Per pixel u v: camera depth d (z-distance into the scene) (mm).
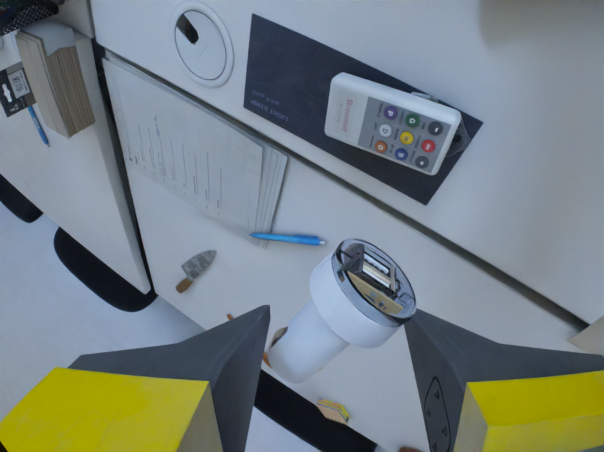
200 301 878
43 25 408
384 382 659
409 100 261
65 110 467
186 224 645
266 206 479
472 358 74
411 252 407
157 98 446
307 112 344
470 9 223
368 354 617
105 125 558
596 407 52
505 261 339
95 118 531
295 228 488
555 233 293
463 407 63
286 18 292
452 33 239
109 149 596
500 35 224
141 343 1941
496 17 218
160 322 2050
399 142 281
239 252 612
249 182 461
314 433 975
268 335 794
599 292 304
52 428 51
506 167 281
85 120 507
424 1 234
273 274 602
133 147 558
